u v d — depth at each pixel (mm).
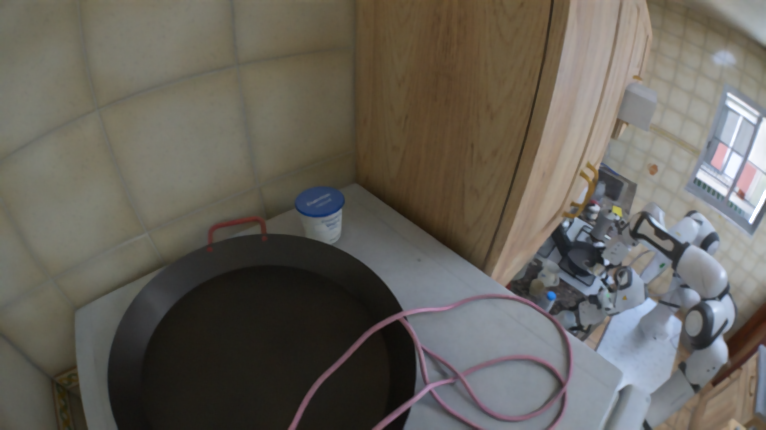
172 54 290
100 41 214
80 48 199
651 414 455
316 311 342
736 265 1322
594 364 273
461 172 400
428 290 378
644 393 226
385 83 444
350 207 513
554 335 314
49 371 269
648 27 953
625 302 833
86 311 284
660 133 1754
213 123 376
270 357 288
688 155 1591
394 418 225
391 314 317
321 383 269
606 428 211
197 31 297
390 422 225
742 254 1260
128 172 316
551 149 341
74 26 179
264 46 369
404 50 388
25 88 160
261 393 252
